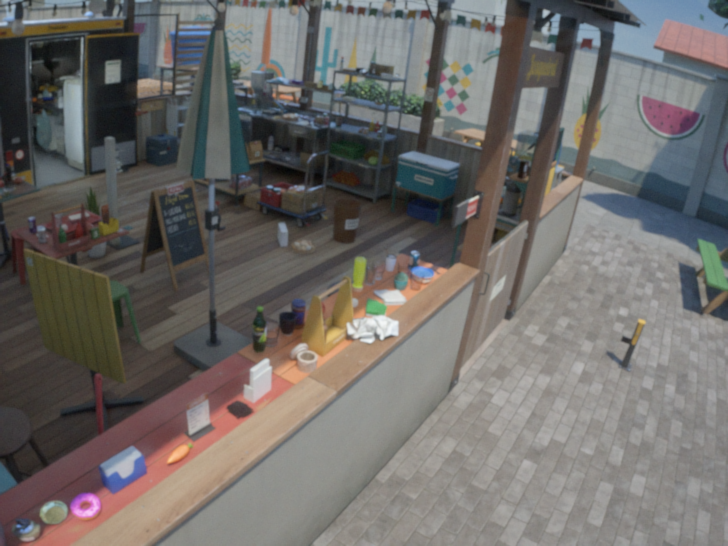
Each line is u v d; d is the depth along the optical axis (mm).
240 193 6660
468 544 2683
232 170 3330
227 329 4124
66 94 7043
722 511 2910
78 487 1583
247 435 1896
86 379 3441
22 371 3368
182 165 3276
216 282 4914
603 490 3098
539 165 4299
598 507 2965
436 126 11253
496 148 3099
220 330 4098
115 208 5142
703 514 2894
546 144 4206
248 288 4890
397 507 2881
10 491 1485
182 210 4652
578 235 7349
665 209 9548
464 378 4061
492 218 3317
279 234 5922
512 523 2835
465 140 8963
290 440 2031
